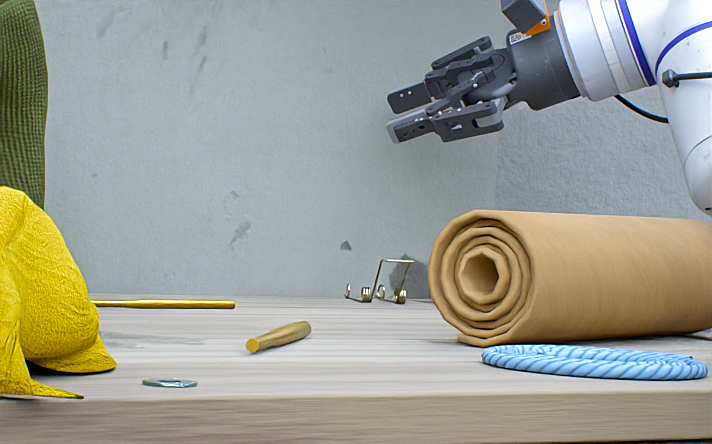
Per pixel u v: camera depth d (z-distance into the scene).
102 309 1.422
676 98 1.600
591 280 1.254
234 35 1.713
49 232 0.882
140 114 1.665
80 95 1.633
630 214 1.975
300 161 1.756
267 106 1.734
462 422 0.930
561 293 1.223
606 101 1.952
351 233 1.789
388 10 1.802
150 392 0.856
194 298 1.631
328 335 1.268
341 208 1.782
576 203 1.936
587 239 1.267
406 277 1.823
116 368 0.962
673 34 1.625
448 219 1.850
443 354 1.157
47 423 0.811
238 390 0.883
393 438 0.908
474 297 1.225
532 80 1.686
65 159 1.628
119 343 1.118
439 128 1.693
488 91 1.695
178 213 1.689
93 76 1.639
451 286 1.239
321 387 0.916
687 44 1.608
